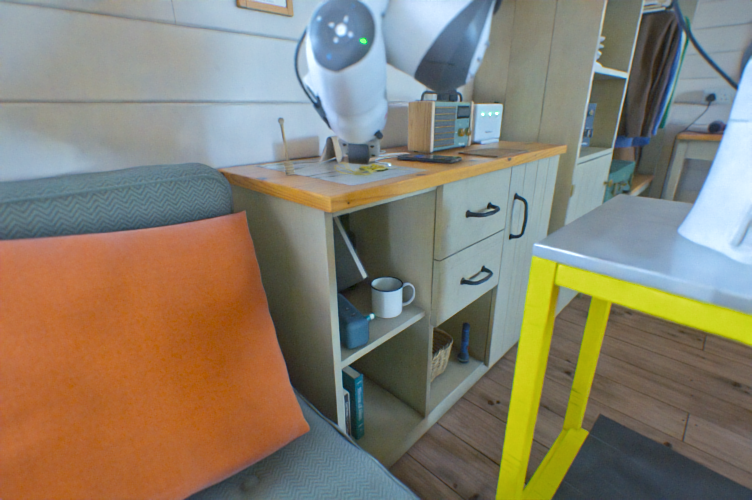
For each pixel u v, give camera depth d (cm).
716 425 114.0
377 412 108.7
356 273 96.1
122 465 41.3
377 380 118.9
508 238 114.0
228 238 58.7
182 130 77.2
